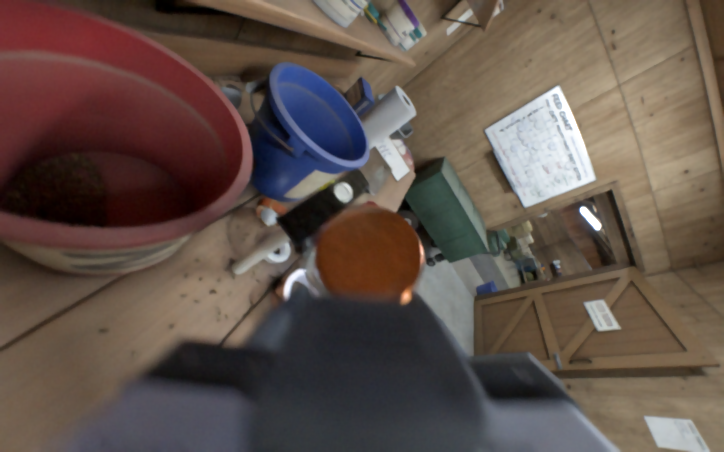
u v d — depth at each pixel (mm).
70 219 243
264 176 437
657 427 1600
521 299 3171
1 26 149
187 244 339
